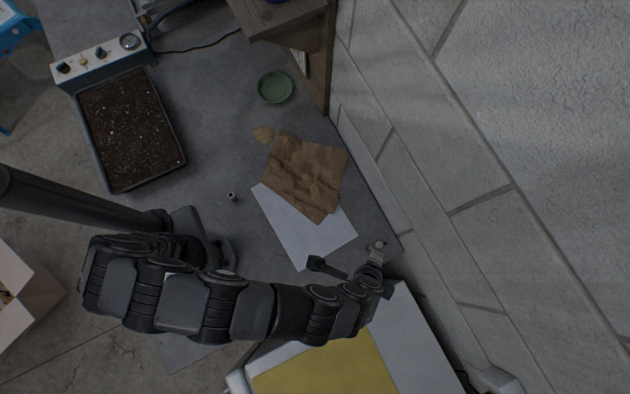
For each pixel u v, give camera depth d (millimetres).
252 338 281
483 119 372
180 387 1586
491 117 359
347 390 818
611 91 234
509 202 394
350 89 723
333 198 909
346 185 938
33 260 1689
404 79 492
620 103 232
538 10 256
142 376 1596
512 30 285
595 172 274
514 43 290
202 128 978
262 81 1005
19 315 1374
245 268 881
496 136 365
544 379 516
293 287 319
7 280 1400
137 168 900
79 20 1063
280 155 940
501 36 299
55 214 434
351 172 947
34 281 1559
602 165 266
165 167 901
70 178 1835
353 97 729
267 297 286
